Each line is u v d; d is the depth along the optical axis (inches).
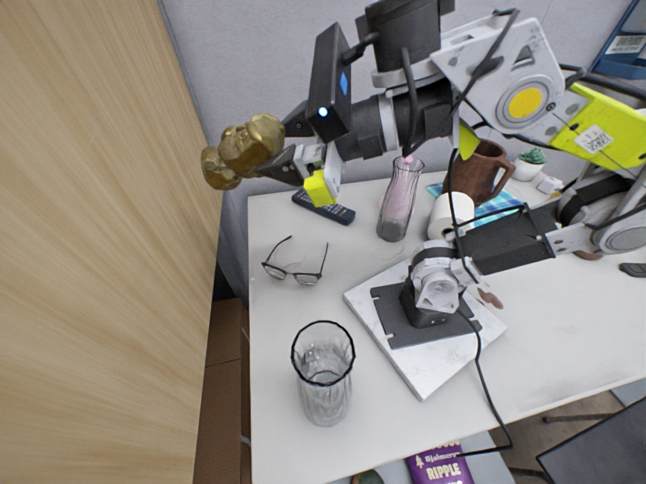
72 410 6.60
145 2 15.86
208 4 18.88
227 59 21.45
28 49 7.12
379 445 14.03
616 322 19.25
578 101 7.43
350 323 19.13
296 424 14.69
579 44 27.64
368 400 15.56
